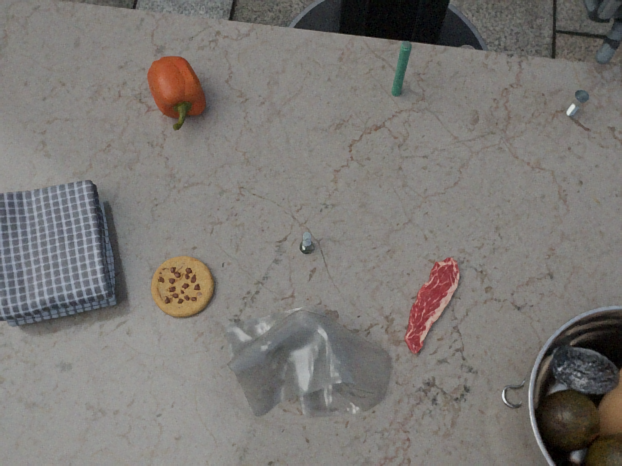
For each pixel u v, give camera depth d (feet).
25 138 3.528
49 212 3.193
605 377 2.926
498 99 3.607
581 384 2.991
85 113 3.572
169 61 3.406
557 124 3.566
